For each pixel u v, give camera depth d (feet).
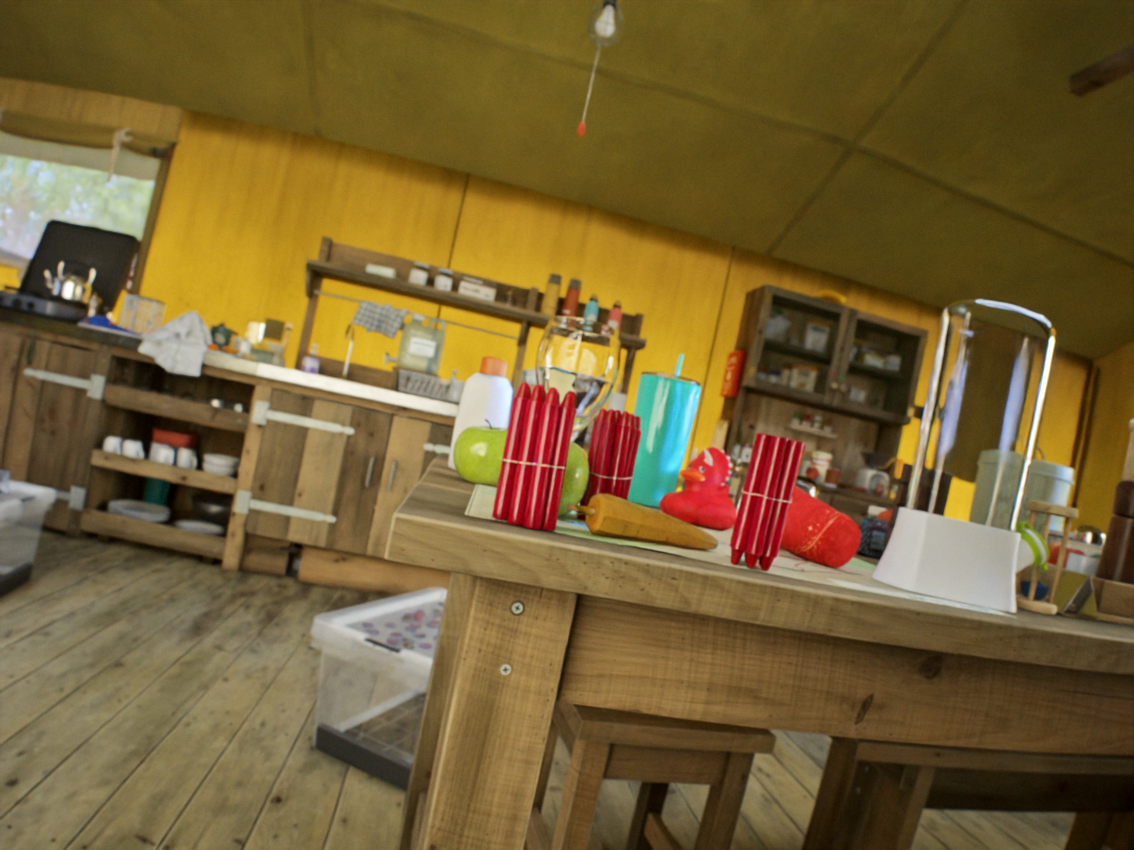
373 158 10.980
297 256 10.860
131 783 3.885
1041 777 4.097
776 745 6.904
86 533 8.729
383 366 11.168
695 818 5.119
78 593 6.709
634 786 5.439
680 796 5.414
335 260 10.665
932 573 1.821
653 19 8.190
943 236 11.011
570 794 3.095
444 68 9.317
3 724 4.028
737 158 10.164
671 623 1.690
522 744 1.574
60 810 3.412
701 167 10.441
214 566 8.944
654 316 11.902
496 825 1.573
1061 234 10.371
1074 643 1.658
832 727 1.781
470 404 2.689
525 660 1.566
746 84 8.938
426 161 11.105
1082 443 13.562
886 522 2.799
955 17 7.573
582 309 11.359
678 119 9.644
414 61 9.269
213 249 10.622
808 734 7.398
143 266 10.409
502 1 8.201
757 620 1.499
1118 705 1.962
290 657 6.576
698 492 2.539
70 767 3.837
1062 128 8.568
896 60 8.258
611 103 9.528
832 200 10.749
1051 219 10.123
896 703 1.811
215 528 9.455
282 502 8.965
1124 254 10.504
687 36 8.359
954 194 10.097
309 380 8.857
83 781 3.745
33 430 8.362
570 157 10.623
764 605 1.500
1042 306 12.257
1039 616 1.846
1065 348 13.355
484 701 1.554
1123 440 12.559
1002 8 7.308
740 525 1.626
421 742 3.611
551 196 11.493
